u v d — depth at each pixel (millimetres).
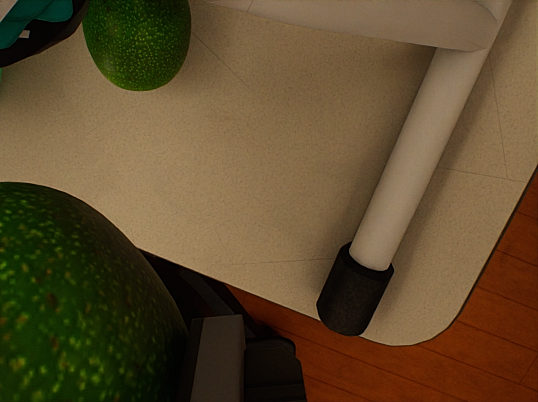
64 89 424
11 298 74
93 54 358
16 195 86
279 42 392
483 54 350
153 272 97
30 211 83
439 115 361
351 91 395
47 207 85
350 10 262
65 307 76
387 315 444
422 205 413
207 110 414
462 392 1321
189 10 365
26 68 424
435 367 1310
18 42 188
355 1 263
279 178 422
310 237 433
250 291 454
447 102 358
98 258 83
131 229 453
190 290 823
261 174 423
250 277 451
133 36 343
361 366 1337
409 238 422
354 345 1322
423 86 365
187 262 454
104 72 361
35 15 164
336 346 1330
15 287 75
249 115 411
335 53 389
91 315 77
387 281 404
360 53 386
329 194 420
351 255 406
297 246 437
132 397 79
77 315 76
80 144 436
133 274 87
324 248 434
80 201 93
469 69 351
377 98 394
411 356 1310
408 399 1347
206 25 395
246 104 408
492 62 376
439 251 422
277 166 419
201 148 423
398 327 446
